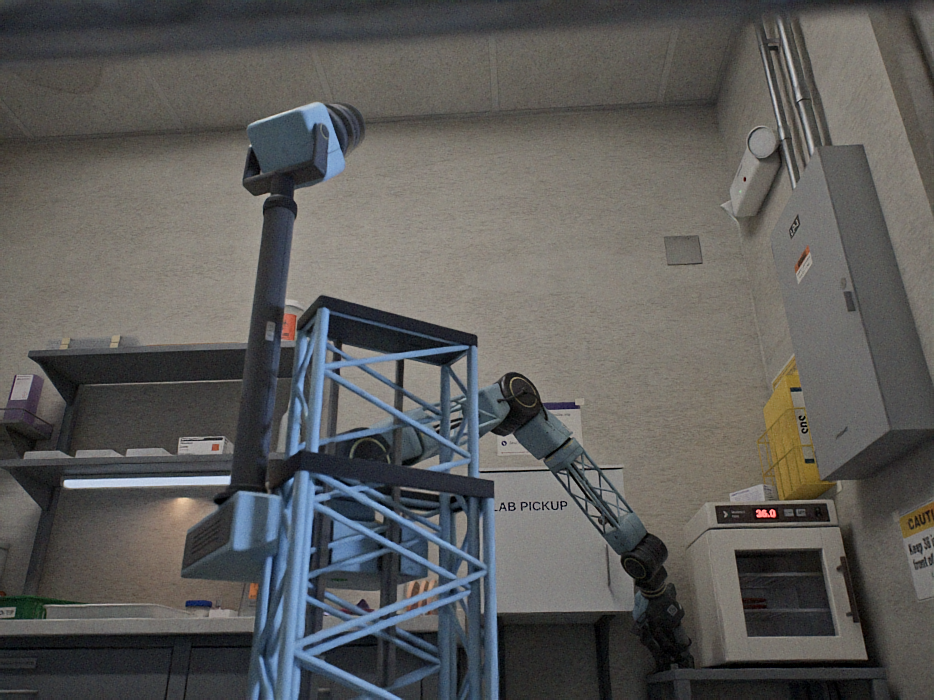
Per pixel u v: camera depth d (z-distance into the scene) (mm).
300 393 1198
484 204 2702
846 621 1674
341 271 2629
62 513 2333
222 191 2818
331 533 1179
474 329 2493
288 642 957
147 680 1566
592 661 2041
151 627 1582
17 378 2416
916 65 1469
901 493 1553
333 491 1088
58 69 2657
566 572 1855
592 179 2712
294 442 1179
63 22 272
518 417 1659
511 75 2690
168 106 2821
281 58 2615
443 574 1130
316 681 1069
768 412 2180
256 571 1174
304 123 1336
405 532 1251
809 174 1719
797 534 1760
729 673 1616
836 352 1610
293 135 1351
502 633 2084
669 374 2374
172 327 2585
